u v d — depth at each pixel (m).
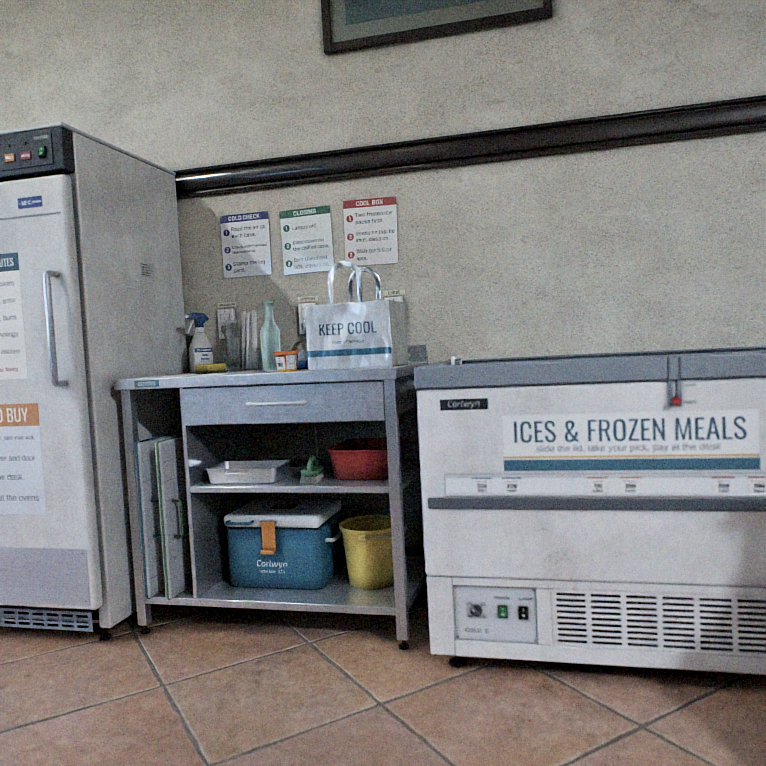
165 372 2.573
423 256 2.534
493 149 2.425
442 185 2.500
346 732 1.618
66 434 2.127
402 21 2.485
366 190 2.571
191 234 2.758
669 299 2.337
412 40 2.493
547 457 1.770
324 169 2.581
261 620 2.327
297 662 1.998
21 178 2.162
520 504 1.789
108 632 2.292
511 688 1.784
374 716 1.682
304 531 2.220
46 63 2.871
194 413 2.159
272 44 2.624
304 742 1.585
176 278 2.674
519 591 1.820
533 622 1.816
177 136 2.746
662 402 1.693
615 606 1.756
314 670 1.942
